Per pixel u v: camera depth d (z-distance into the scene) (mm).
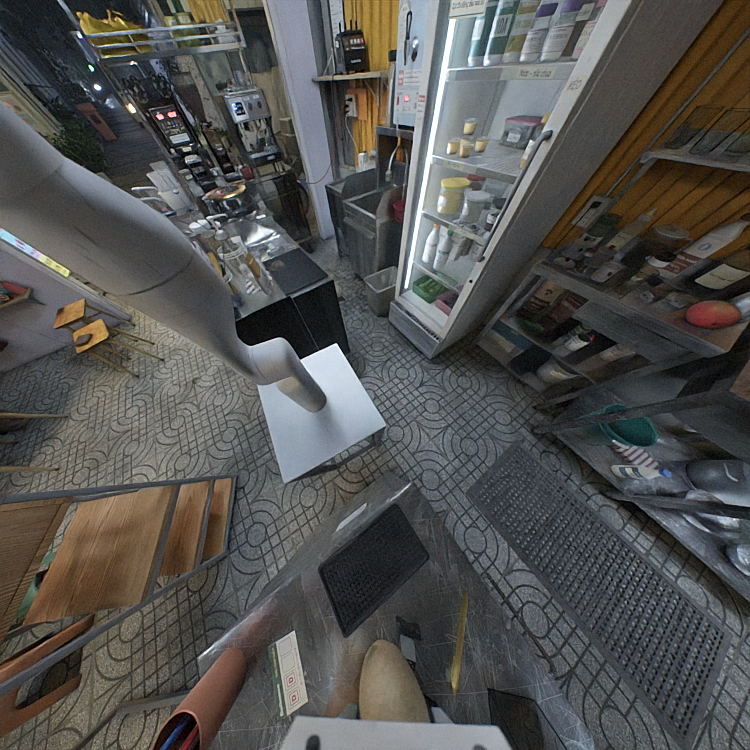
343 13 1359
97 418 1586
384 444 1313
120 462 1382
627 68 446
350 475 1232
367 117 1657
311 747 64
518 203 625
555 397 1219
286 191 1994
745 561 785
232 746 264
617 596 871
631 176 776
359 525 388
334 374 677
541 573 934
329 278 957
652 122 691
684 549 934
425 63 625
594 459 1028
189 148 1577
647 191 773
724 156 565
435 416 1384
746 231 646
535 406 1336
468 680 279
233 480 1226
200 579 1023
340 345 1448
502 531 1026
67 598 677
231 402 1568
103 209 117
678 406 642
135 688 843
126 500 832
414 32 921
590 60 397
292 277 972
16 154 91
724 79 558
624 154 768
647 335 712
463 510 1093
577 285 809
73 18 1077
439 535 369
